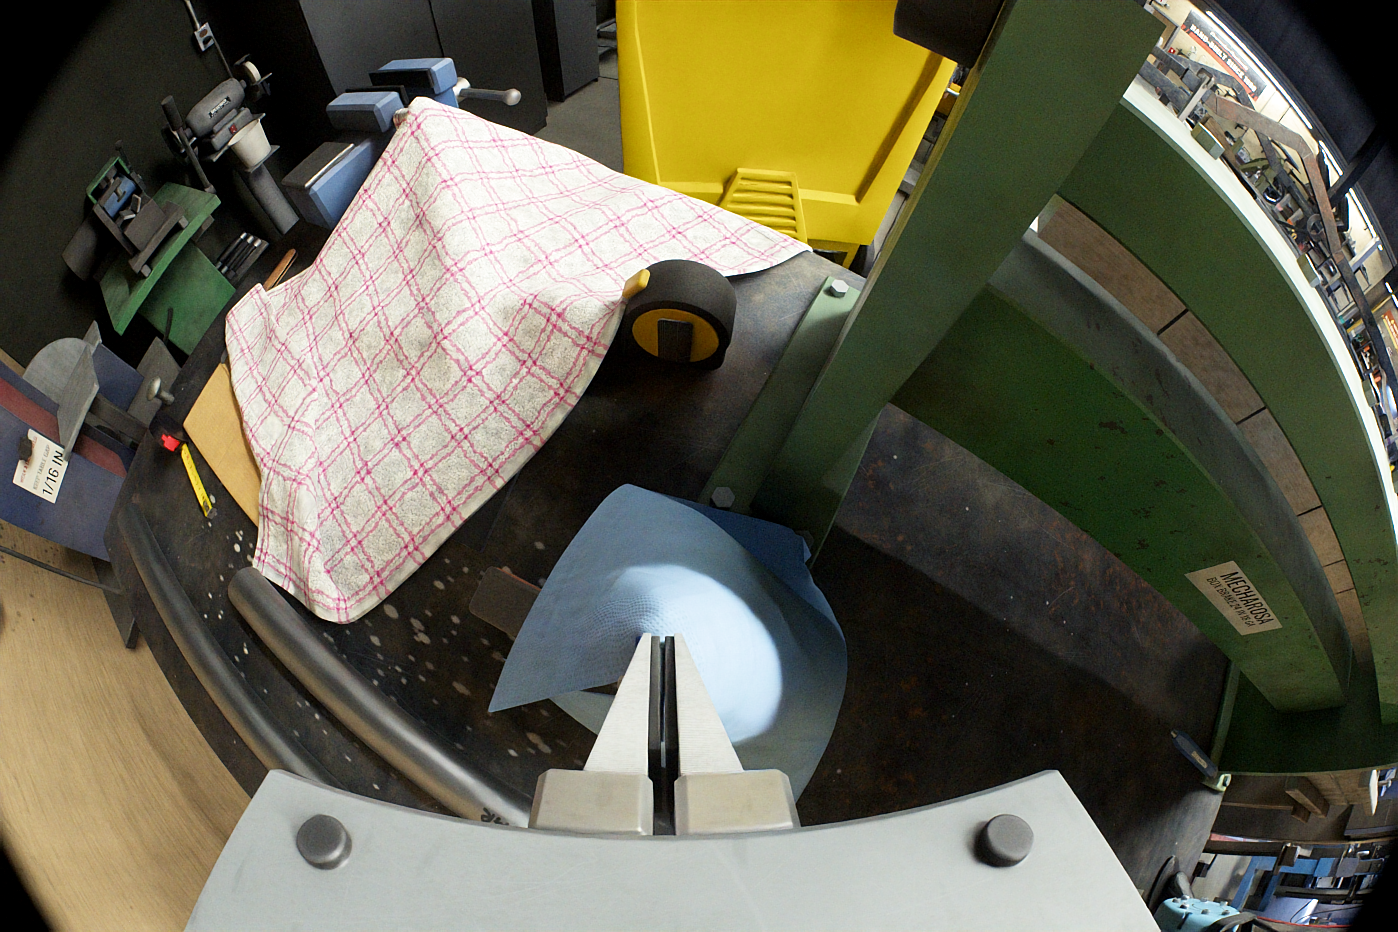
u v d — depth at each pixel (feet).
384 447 1.063
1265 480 0.511
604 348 1.059
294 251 1.259
